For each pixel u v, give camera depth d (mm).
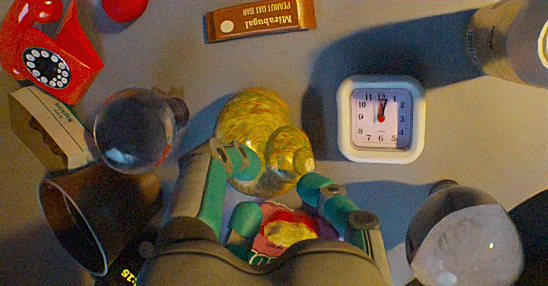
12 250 403
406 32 243
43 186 320
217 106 347
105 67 404
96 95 434
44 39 327
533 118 218
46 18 314
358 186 314
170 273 71
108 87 415
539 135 221
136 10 306
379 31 253
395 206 305
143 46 361
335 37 271
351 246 83
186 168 128
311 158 262
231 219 221
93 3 374
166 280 69
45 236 441
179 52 342
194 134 375
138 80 383
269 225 320
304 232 299
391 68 261
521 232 901
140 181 397
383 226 318
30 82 525
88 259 362
